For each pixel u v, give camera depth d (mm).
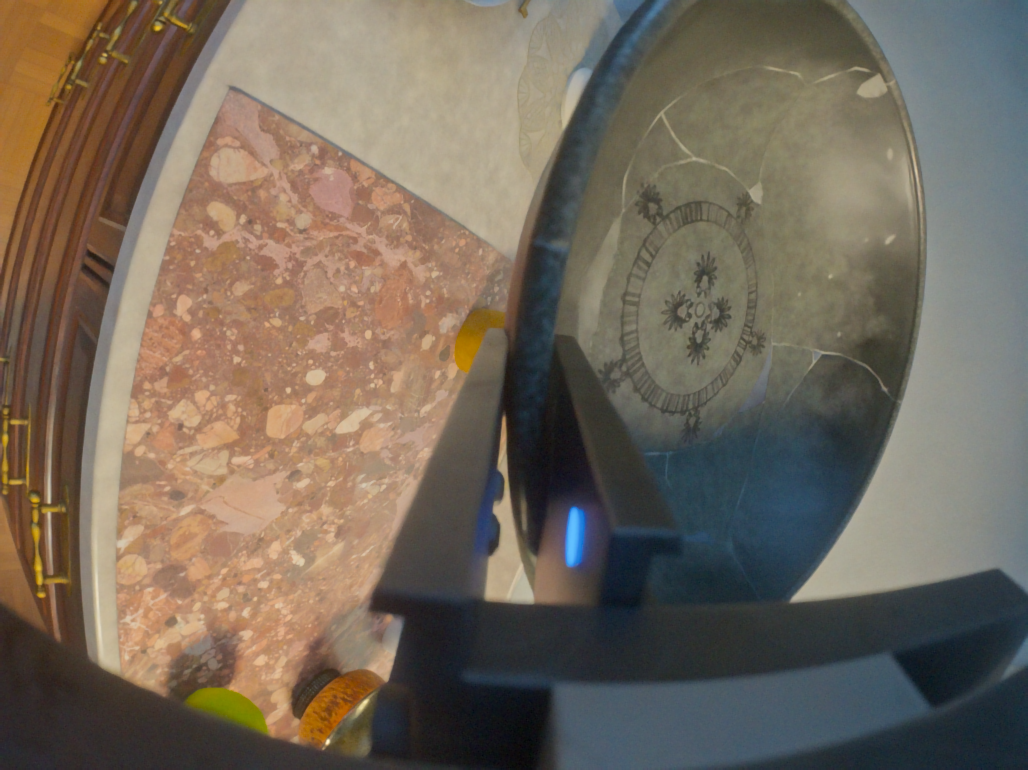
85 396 233
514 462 75
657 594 153
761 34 111
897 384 188
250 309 230
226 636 272
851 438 197
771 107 146
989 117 380
